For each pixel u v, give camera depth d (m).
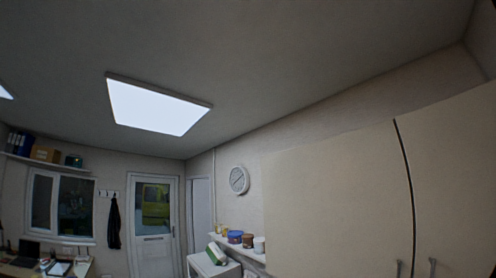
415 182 0.225
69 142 1.209
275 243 0.535
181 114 0.829
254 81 0.636
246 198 1.145
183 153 1.993
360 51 0.419
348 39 0.379
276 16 0.335
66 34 0.211
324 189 0.443
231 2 0.293
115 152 1.701
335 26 0.342
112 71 0.441
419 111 0.237
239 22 0.355
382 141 0.322
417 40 0.278
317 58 0.489
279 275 0.469
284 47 0.449
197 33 0.378
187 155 2.136
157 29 0.334
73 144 1.250
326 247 0.375
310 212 0.461
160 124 0.937
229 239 0.973
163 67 0.493
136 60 0.427
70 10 0.158
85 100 0.562
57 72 0.318
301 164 0.537
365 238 0.292
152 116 0.813
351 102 0.649
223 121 1.039
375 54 0.414
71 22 0.190
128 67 0.448
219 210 1.415
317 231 0.419
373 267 0.238
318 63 0.514
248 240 0.879
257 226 0.991
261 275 0.824
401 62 0.412
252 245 0.876
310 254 0.408
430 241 0.143
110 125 0.921
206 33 0.383
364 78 0.569
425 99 0.345
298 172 0.540
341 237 0.350
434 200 0.170
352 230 0.331
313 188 0.476
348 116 0.656
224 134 1.306
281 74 0.591
